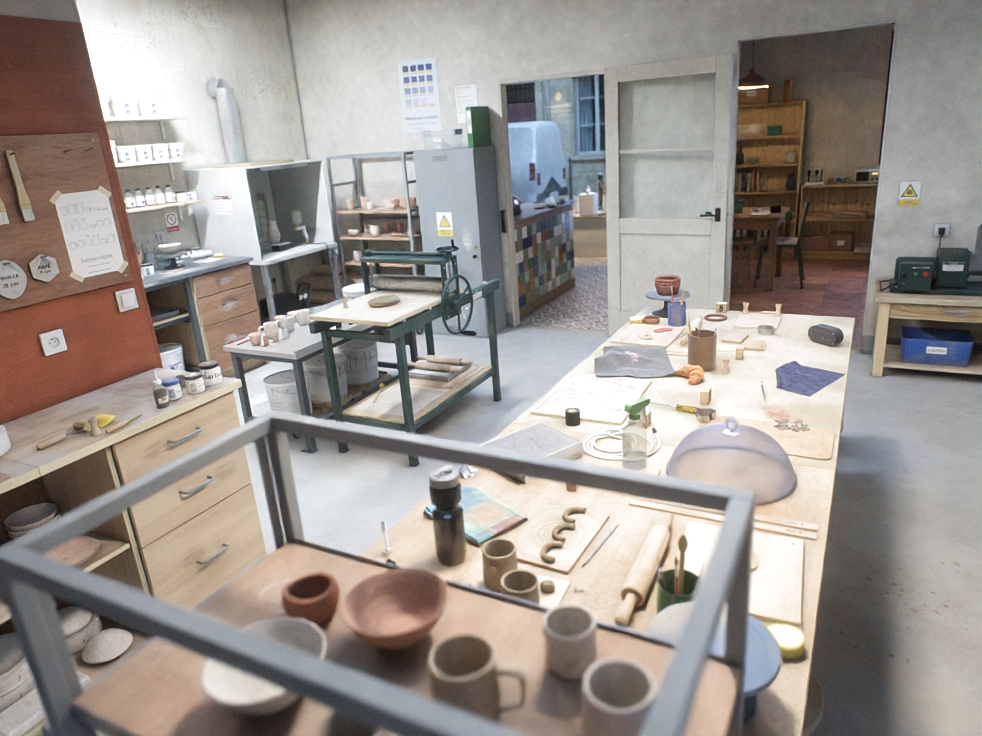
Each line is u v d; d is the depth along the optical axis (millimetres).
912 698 2121
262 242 6294
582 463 937
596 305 6903
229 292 5348
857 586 2629
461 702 794
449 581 1099
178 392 2466
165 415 2354
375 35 6069
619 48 5169
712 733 805
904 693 2141
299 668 608
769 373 2647
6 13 2253
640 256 5495
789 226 8512
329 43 6309
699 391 2522
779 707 1169
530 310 6799
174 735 854
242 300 5468
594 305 6909
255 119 6218
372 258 4052
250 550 2778
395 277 4088
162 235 5466
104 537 2374
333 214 6909
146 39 5236
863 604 2533
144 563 2368
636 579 1441
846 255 8102
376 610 1016
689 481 872
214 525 2607
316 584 1075
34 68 2339
